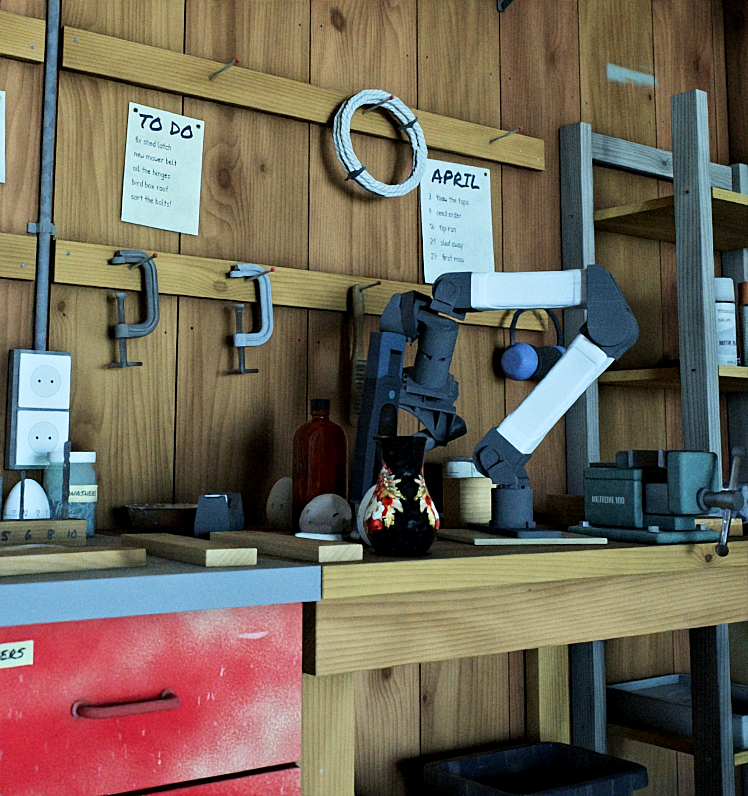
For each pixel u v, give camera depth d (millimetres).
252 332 2075
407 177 2225
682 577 1718
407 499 1442
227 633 1254
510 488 1729
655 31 2871
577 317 2525
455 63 2448
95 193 1922
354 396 2131
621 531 1726
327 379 2163
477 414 2378
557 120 2621
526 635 1518
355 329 2150
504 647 1493
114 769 1162
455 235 2391
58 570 1213
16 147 1848
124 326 1863
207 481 1988
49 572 1206
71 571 1220
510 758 2177
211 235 2046
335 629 1340
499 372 2428
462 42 2467
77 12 1937
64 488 1548
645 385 2616
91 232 1910
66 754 1134
